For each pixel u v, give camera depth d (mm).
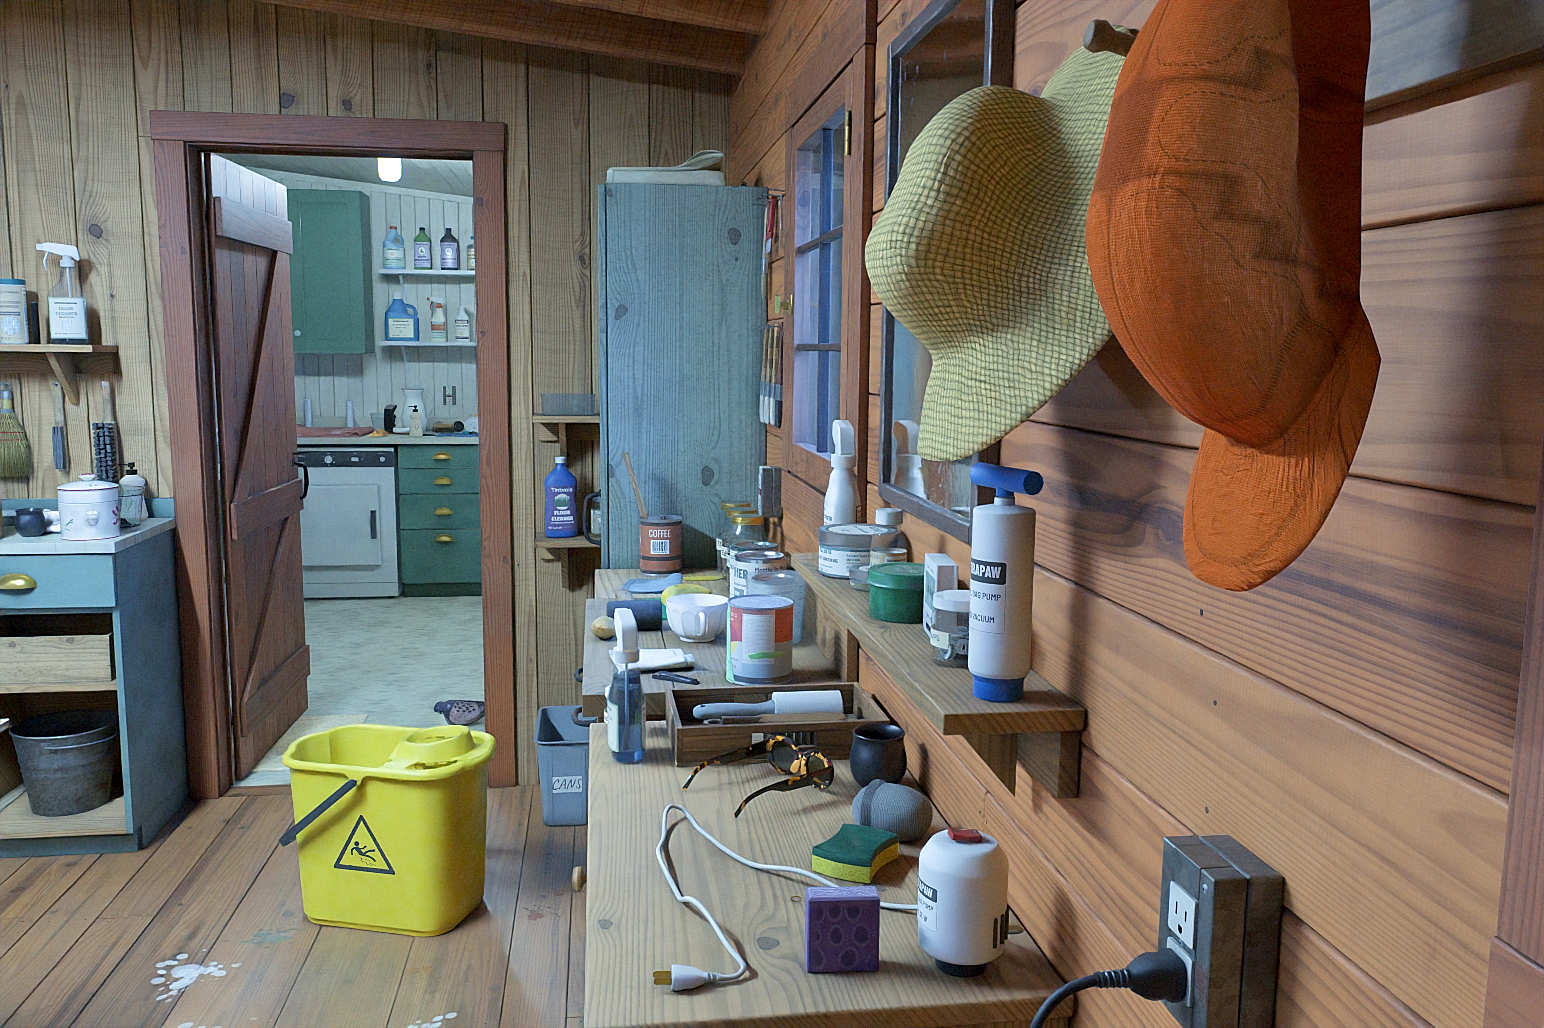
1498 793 589
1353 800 695
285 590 4533
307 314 6968
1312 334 561
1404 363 647
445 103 3721
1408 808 648
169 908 3131
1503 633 578
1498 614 581
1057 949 1149
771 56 2940
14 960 2861
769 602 2050
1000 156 959
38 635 3644
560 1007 2680
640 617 2375
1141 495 962
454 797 2966
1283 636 764
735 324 3035
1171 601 913
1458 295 606
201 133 3618
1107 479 1026
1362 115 564
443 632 6172
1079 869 1095
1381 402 666
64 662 3368
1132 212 557
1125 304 577
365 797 2952
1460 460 606
